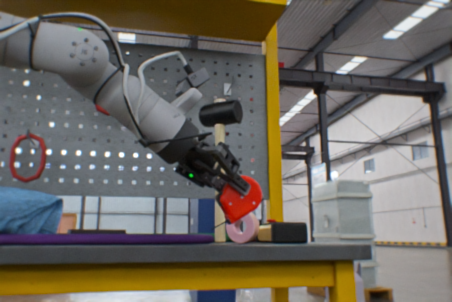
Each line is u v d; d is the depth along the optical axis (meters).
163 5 1.084
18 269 0.657
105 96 0.586
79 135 1.091
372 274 4.821
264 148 1.196
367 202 5.021
